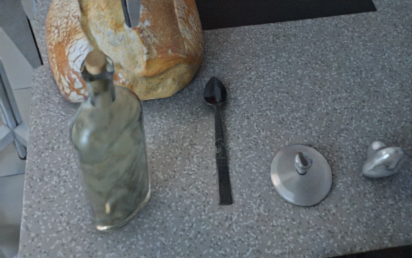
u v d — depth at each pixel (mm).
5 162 1723
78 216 535
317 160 569
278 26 708
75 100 613
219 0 739
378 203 548
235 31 702
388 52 680
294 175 556
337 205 546
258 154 582
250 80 649
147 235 523
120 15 576
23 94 1896
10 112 1583
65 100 626
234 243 518
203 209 541
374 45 687
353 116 616
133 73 588
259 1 738
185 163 574
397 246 514
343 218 537
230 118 613
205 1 737
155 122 608
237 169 570
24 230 526
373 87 644
